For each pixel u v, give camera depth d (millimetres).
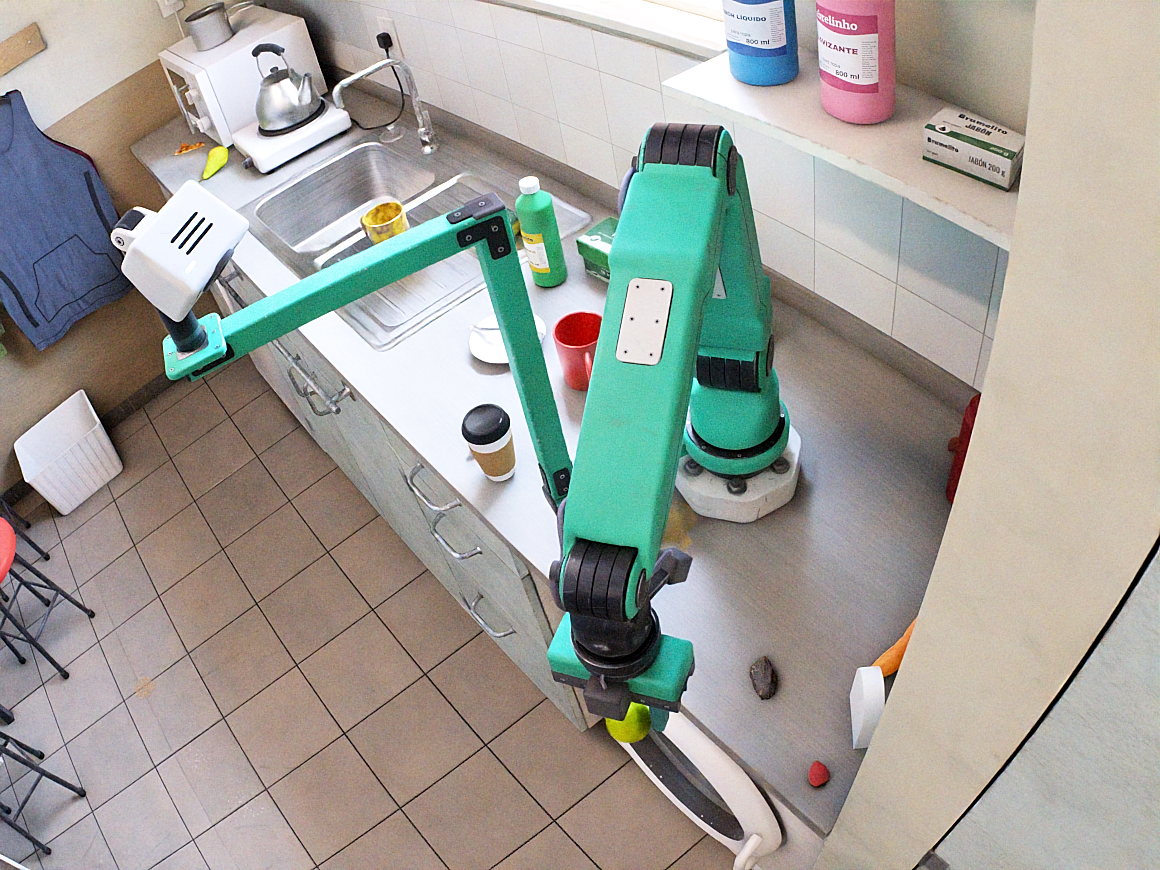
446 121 1946
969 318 1054
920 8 825
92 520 2611
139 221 628
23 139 2065
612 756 1837
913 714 528
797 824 1133
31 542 2463
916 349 1180
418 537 1948
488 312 1479
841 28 782
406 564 2287
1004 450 334
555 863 1687
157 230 601
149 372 2902
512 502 1201
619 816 1738
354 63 2182
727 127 1230
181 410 2886
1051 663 375
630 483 608
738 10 880
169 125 2437
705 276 633
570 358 1265
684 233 639
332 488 2512
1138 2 171
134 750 2011
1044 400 299
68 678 2196
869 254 1149
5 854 1806
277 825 1830
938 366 1157
